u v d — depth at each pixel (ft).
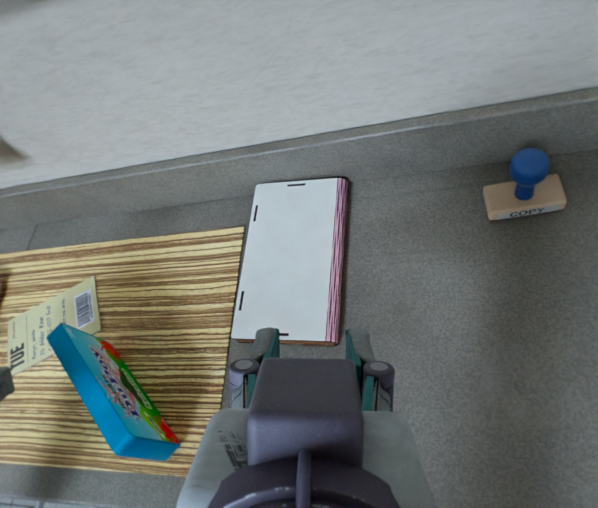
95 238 1.918
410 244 1.453
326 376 0.459
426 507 0.394
